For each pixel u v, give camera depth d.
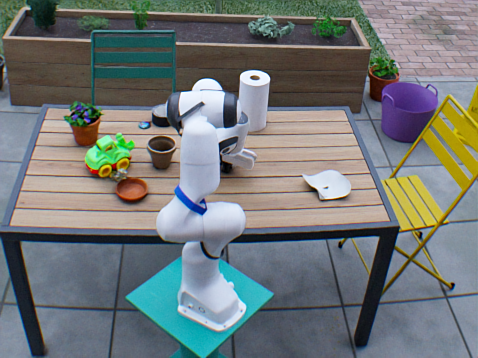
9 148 3.350
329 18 4.048
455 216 3.163
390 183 2.706
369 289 2.219
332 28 4.040
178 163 2.301
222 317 1.692
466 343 2.378
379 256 2.129
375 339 2.389
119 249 2.751
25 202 1.992
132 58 2.991
